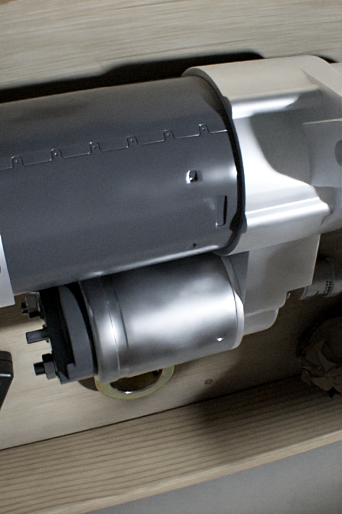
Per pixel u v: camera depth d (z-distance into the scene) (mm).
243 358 509
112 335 295
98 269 257
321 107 258
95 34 282
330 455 531
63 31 276
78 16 273
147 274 307
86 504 467
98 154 233
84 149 232
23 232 228
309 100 255
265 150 249
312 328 494
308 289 420
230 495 507
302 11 303
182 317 305
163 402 521
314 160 252
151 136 240
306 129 252
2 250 224
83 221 235
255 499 503
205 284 310
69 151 230
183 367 492
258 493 507
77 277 258
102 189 233
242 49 310
